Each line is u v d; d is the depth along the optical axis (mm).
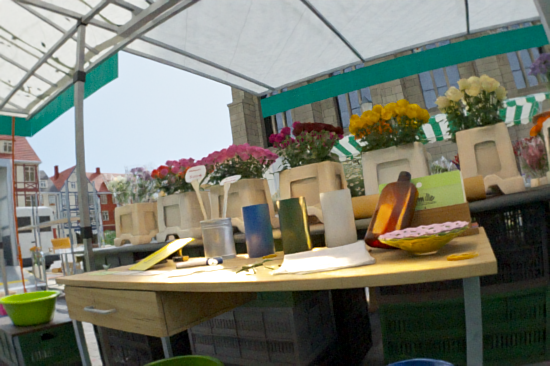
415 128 1455
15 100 3115
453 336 1058
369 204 1194
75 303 966
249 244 1048
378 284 522
